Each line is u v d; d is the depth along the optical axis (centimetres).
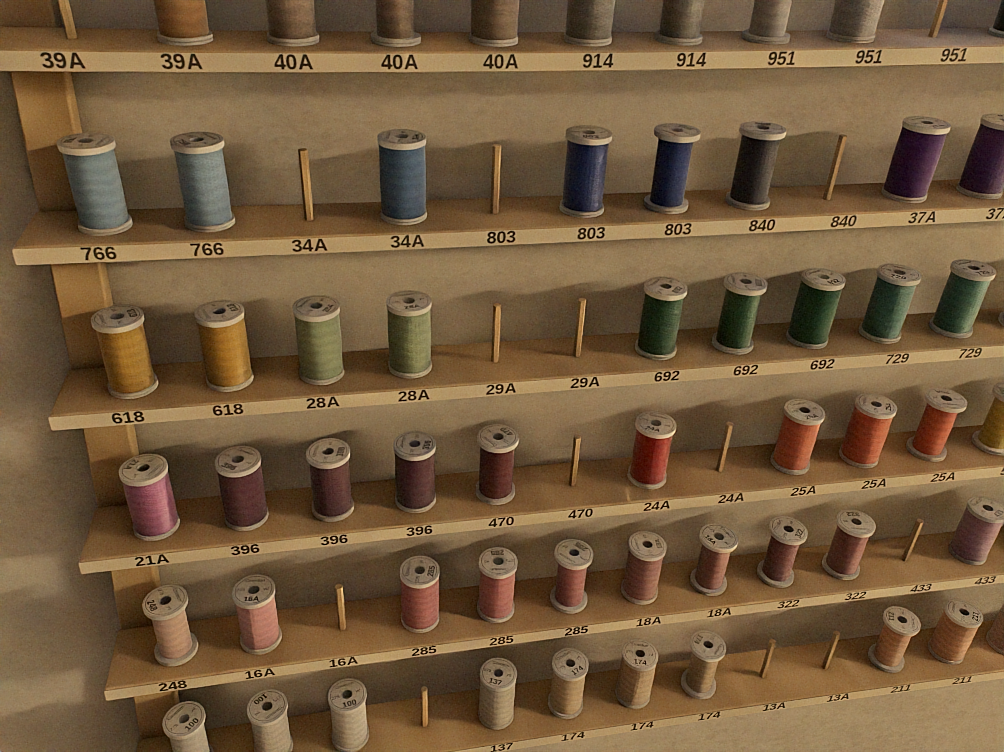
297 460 66.0
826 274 62.8
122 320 53.3
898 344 65.1
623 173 63.0
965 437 73.1
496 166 55.1
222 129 56.6
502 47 51.9
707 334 65.3
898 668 77.7
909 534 80.8
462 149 60.1
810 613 81.9
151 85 54.9
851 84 64.0
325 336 55.7
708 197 60.9
